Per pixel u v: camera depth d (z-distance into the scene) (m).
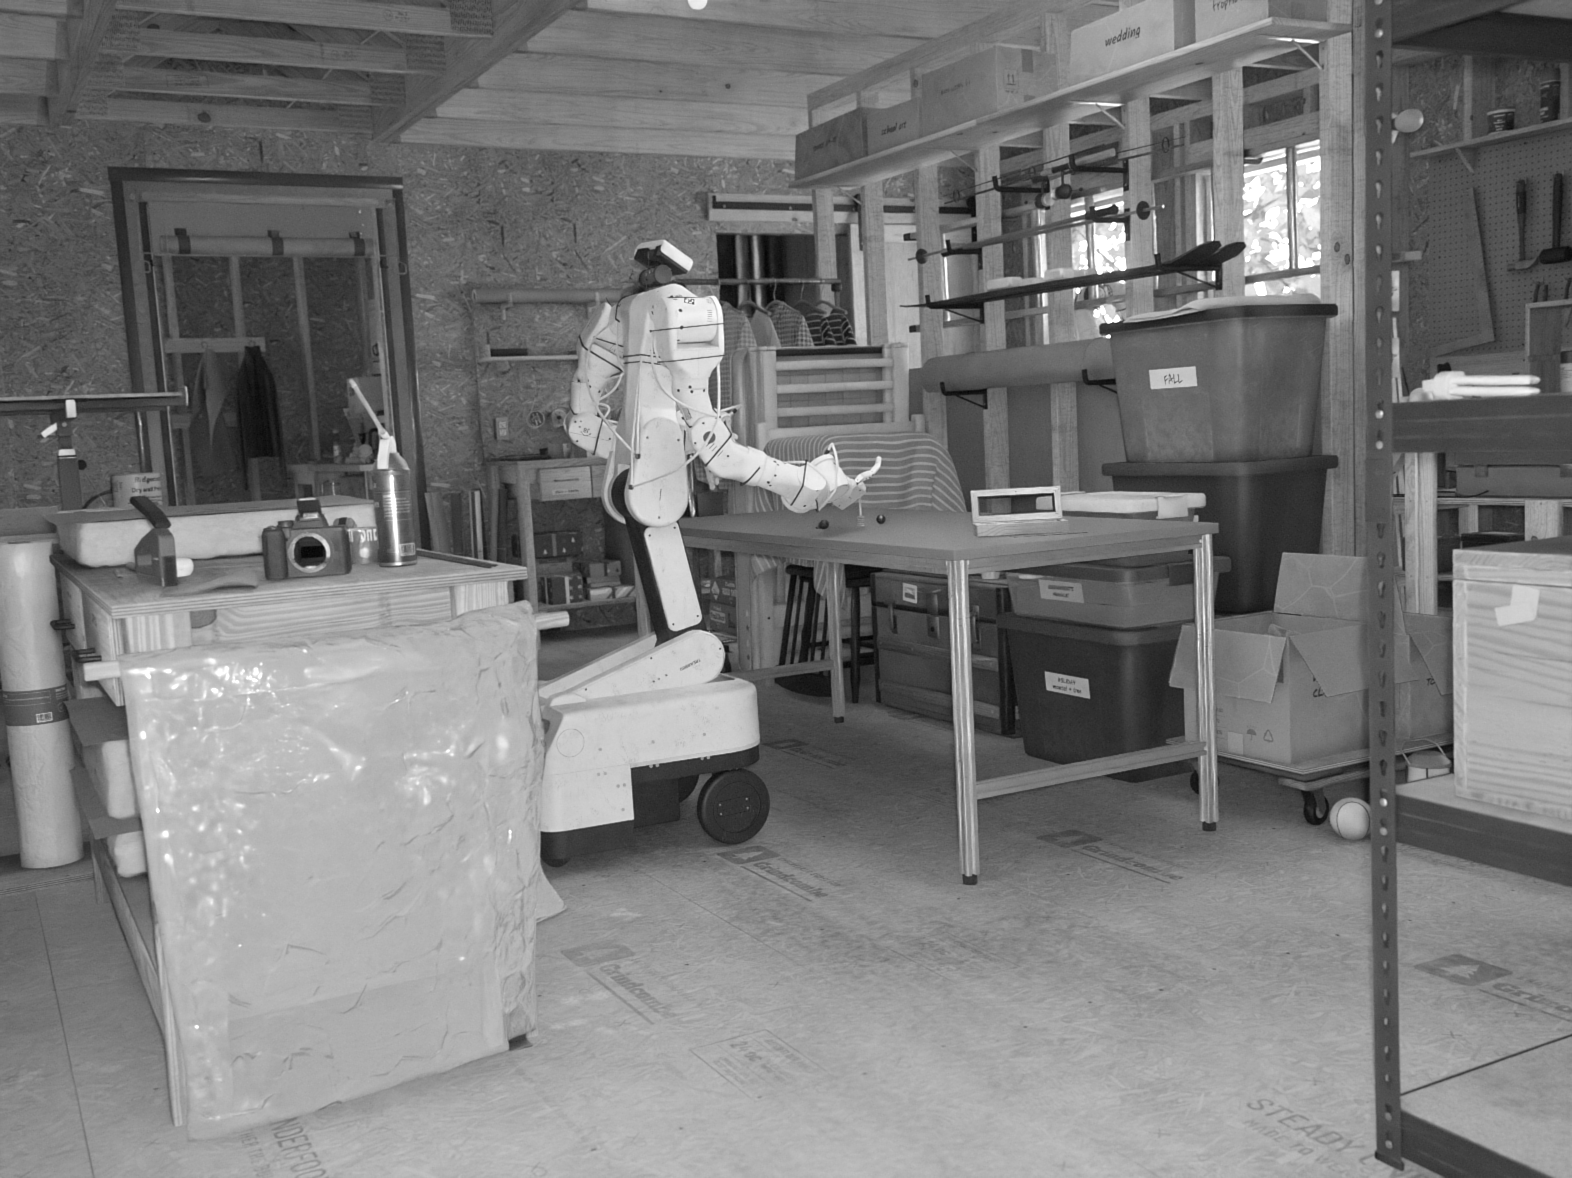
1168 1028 2.491
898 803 4.024
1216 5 4.294
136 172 6.828
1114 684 4.088
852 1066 2.402
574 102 7.092
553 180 7.741
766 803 3.725
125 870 2.832
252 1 5.260
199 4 5.182
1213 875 3.279
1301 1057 2.360
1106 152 4.799
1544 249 5.818
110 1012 2.822
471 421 7.628
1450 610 5.697
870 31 5.719
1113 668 4.079
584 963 2.936
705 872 3.492
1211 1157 2.063
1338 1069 2.312
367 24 5.445
